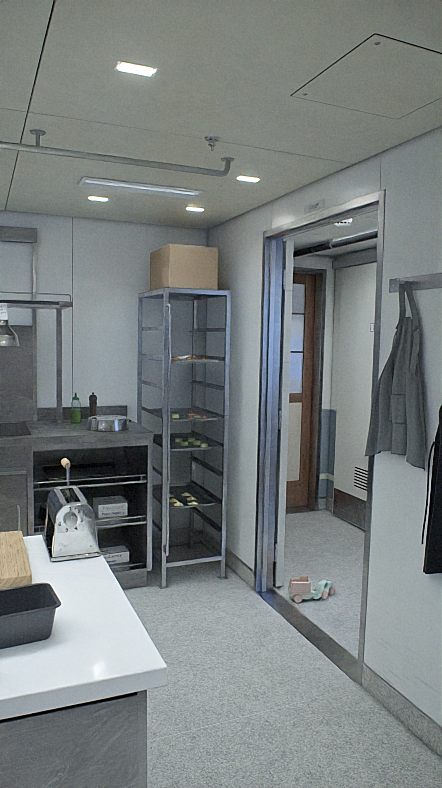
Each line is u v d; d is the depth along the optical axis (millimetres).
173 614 3001
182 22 1308
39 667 1019
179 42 1401
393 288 2163
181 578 3462
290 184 2701
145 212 3375
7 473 2943
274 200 3015
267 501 3248
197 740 2039
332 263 4692
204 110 1833
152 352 3810
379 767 1911
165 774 1868
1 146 1996
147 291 3479
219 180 2659
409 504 2107
